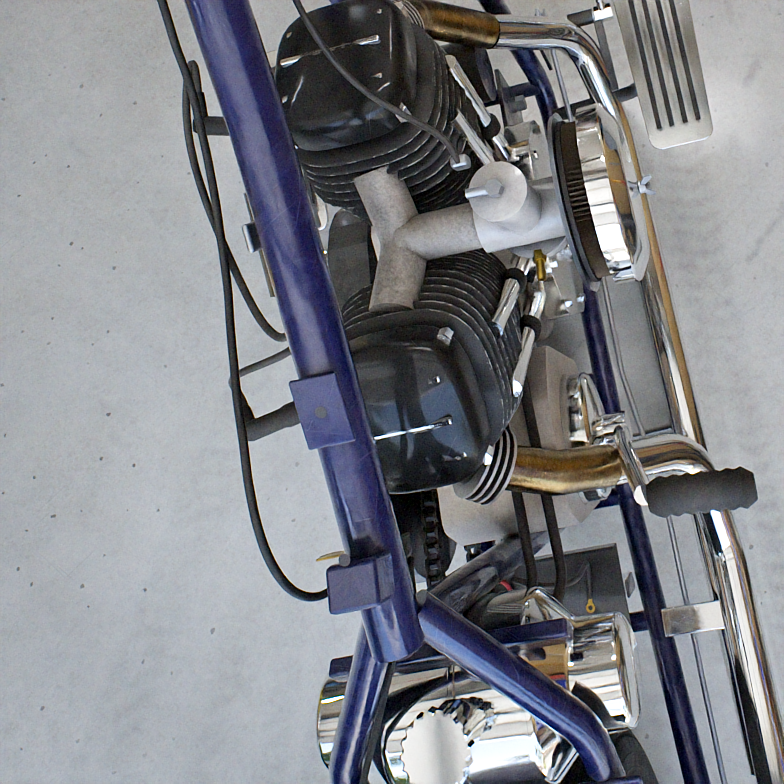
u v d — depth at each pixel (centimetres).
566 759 67.2
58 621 122.6
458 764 61.3
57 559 124.5
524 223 68.7
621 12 111.8
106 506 126.2
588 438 90.8
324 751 70.1
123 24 144.5
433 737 61.9
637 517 106.9
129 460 127.7
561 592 81.3
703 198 137.5
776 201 137.4
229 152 139.2
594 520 125.7
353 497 56.9
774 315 133.0
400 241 73.1
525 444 87.5
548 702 63.0
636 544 105.3
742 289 134.0
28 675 121.1
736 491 71.5
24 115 140.6
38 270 134.5
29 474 127.3
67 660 121.5
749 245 135.7
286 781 117.9
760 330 132.4
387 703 67.3
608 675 67.3
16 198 137.2
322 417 56.1
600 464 84.9
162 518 125.8
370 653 60.7
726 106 141.3
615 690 66.9
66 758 118.7
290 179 55.7
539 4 145.7
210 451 128.0
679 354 109.5
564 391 94.1
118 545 124.9
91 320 132.6
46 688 120.7
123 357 131.3
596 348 112.9
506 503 86.8
